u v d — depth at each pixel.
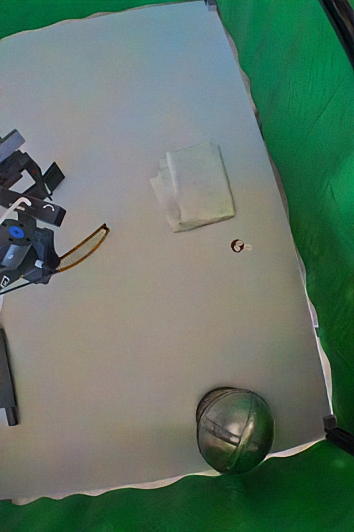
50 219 0.577
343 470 0.673
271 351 0.910
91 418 0.880
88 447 0.868
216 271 0.942
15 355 0.904
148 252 0.949
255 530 0.544
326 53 0.576
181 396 0.891
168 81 1.034
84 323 0.919
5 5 0.948
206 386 0.896
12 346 0.907
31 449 0.864
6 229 0.514
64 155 0.993
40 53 1.055
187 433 0.876
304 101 0.718
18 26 1.047
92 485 0.851
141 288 0.934
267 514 0.599
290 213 0.954
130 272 0.941
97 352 0.908
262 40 0.846
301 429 0.877
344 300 0.749
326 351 0.891
